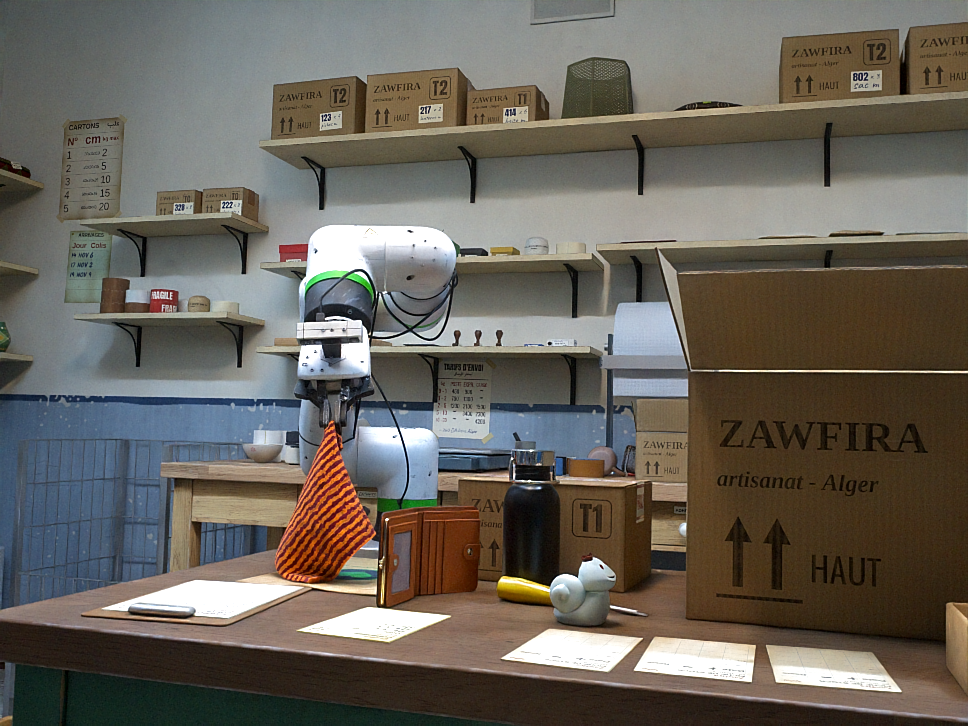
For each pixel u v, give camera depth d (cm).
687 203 320.7
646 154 326.1
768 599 105.5
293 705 92.1
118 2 396.5
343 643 91.8
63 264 394.2
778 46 315.9
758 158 315.0
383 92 325.6
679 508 248.6
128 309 359.0
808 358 104.6
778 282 96.6
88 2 401.1
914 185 300.2
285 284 363.0
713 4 323.4
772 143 314.1
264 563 142.7
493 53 345.5
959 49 273.2
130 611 100.8
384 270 147.8
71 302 391.1
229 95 377.0
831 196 307.3
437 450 216.8
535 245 318.2
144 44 391.0
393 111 324.1
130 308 358.7
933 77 274.6
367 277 143.9
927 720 72.7
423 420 342.2
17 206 403.6
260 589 117.9
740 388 108.2
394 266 147.7
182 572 132.0
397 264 147.6
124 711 97.5
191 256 376.3
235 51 377.8
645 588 129.1
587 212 330.6
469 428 336.8
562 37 338.3
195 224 355.3
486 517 132.4
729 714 76.9
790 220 310.5
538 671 83.1
